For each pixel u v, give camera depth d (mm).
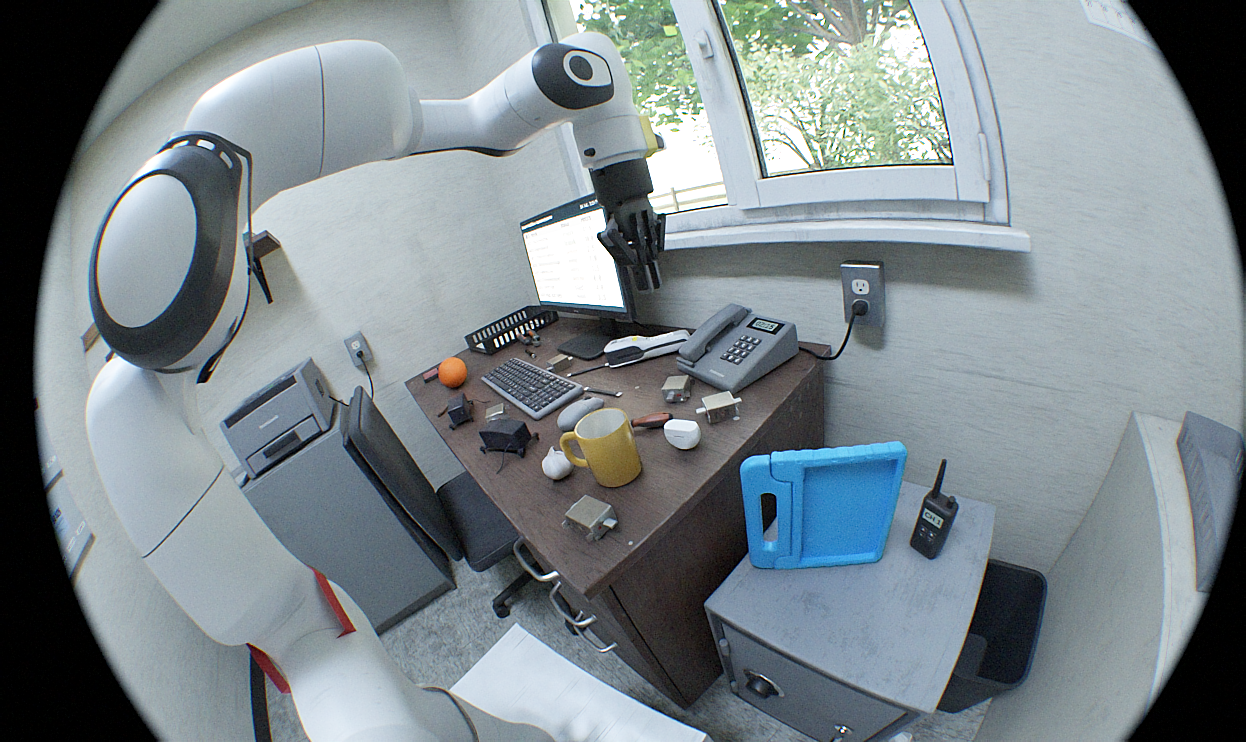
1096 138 177
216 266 89
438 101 304
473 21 1051
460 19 1097
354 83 147
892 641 355
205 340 105
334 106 144
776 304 850
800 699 469
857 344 739
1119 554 185
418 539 1200
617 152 397
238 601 101
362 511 982
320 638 167
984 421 565
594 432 597
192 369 117
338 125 156
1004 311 463
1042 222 341
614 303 935
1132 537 163
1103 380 317
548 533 501
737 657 556
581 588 404
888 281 626
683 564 543
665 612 538
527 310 1716
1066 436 411
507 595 1120
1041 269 375
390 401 1394
